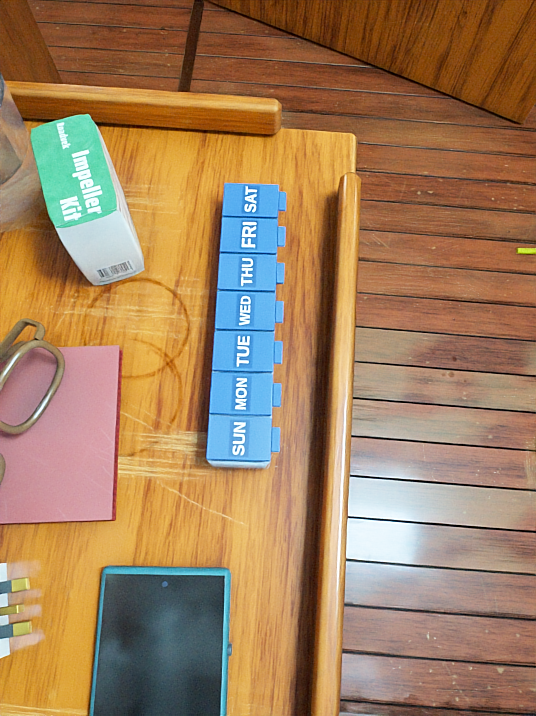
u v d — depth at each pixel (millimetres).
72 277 372
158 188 394
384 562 1017
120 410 345
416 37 1216
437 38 1195
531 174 1254
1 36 491
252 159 403
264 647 305
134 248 341
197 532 324
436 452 1060
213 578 307
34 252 378
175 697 289
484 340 1131
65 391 338
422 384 1101
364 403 1088
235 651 304
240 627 308
